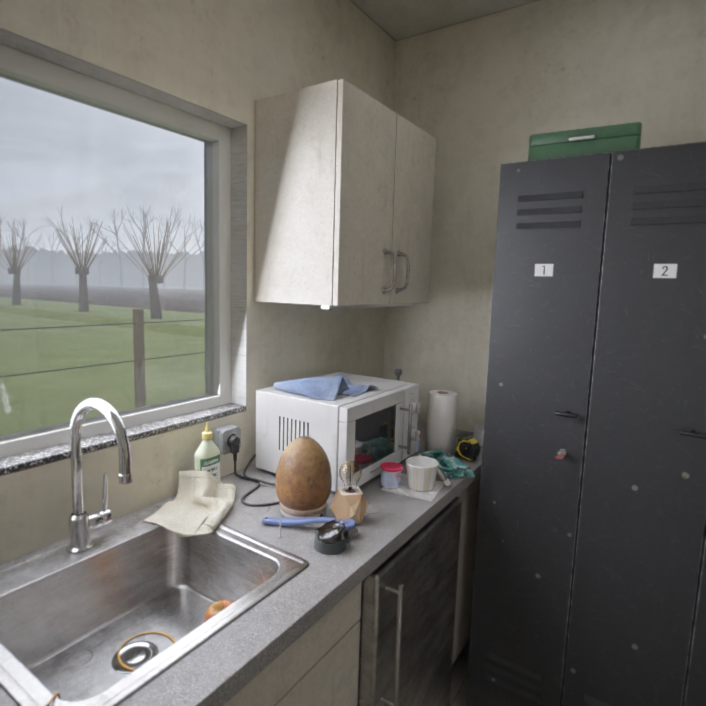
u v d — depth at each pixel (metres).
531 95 1.877
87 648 1.037
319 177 1.405
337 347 2.016
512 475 1.539
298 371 1.820
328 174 1.387
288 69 1.628
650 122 1.673
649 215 1.277
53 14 1.030
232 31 1.422
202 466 1.355
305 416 1.460
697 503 1.273
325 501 1.286
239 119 1.475
